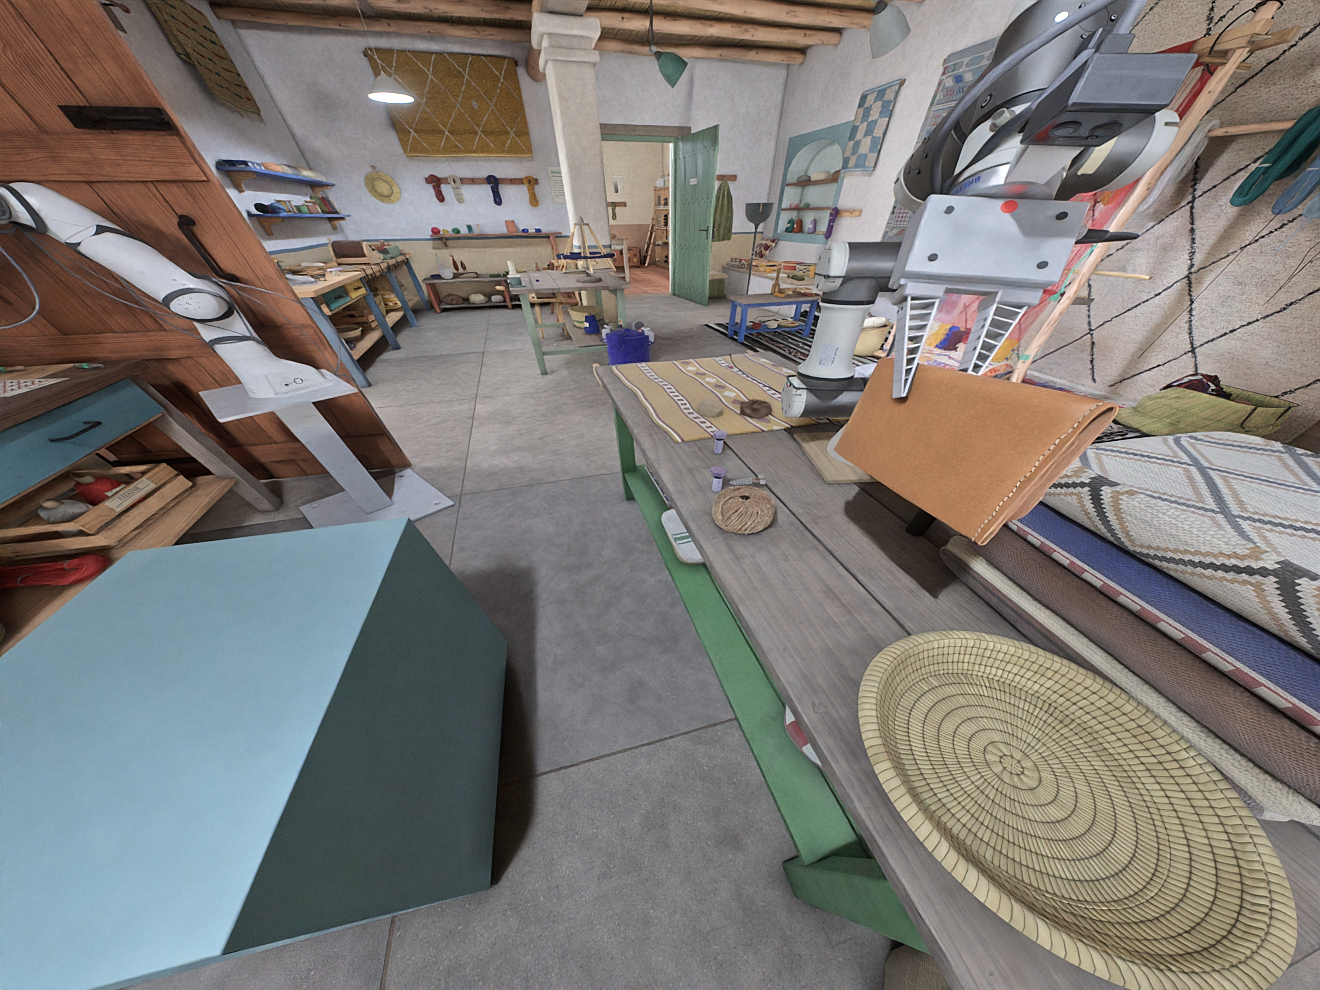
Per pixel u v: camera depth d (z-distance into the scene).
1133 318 2.390
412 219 4.677
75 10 0.880
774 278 4.785
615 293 2.910
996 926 0.276
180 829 0.343
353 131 4.061
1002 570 0.469
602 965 0.657
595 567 1.400
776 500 0.689
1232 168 1.943
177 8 2.692
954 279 0.282
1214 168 1.989
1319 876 0.295
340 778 0.426
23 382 1.070
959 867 0.269
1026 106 0.245
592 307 3.607
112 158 1.040
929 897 0.288
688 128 4.696
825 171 4.538
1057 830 0.313
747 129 4.847
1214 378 2.020
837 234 4.455
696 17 3.518
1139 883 0.288
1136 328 2.389
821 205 4.918
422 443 2.180
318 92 3.822
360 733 0.469
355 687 0.477
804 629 0.475
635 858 0.766
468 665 0.820
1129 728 0.355
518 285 2.666
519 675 1.073
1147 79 0.183
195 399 1.540
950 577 0.540
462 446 2.148
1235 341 2.068
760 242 5.640
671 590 1.311
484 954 0.668
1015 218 0.265
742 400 0.962
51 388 1.033
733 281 5.777
